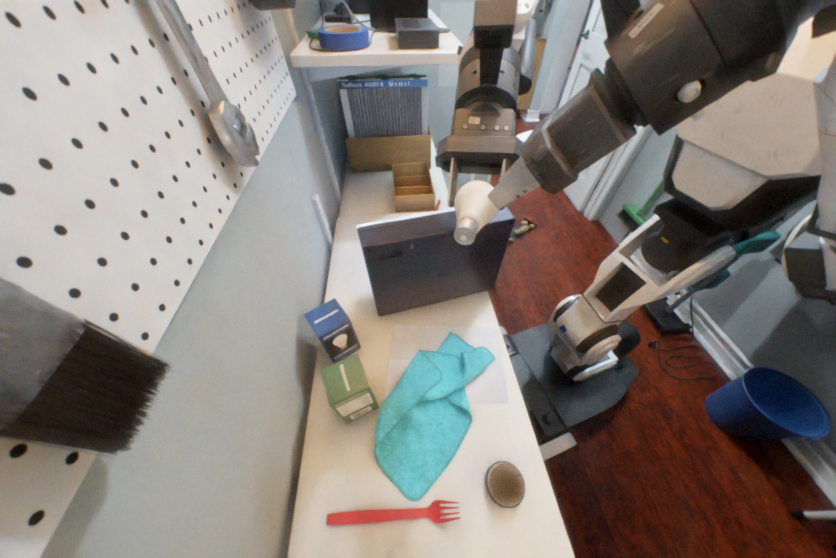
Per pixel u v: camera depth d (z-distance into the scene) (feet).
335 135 3.367
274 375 1.377
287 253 1.660
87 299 0.536
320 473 1.466
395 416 1.611
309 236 2.086
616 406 4.370
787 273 0.897
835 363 3.572
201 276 0.940
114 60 0.631
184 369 0.836
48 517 0.454
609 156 6.423
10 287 0.371
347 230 2.736
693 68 0.570
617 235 6.809
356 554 1.271
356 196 3.229
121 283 0.603
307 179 2.156
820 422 3.530
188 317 0.869
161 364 0.581
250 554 1.071
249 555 1.064
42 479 0.451
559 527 1.337
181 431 0.807
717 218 1.679
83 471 0.506
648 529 3.440
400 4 2.380
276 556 1.252
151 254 0.681
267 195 1.469
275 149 1.618
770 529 3.450
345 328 1.663
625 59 0.620
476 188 1.129
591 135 0.715
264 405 1.262
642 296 2.281
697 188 1.684
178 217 0.775
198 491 0.849
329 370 1.435
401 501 1.395
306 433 1.586
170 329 0.800
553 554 1.277
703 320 5.103
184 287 0.774
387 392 1.735
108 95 0.610
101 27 0.608
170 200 0.752
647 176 5.858
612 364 3.709
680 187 1.773
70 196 0.523
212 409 0.937
